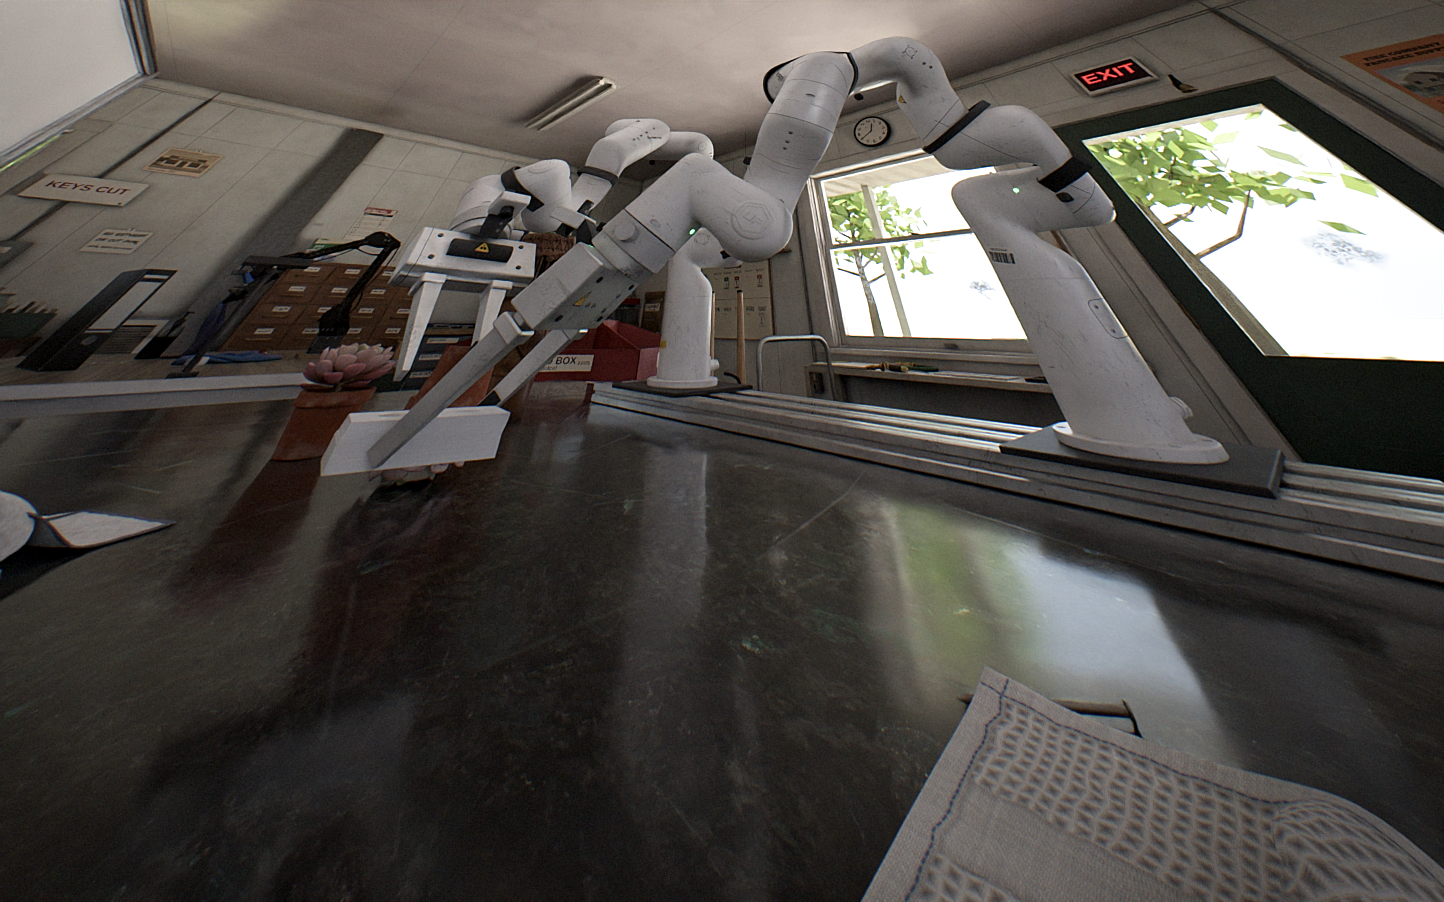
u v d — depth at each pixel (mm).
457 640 185
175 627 191
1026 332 435
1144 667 173
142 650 178
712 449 465
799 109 461
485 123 3464
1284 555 258
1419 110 1448
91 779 128
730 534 279
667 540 270
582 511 311
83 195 2327
